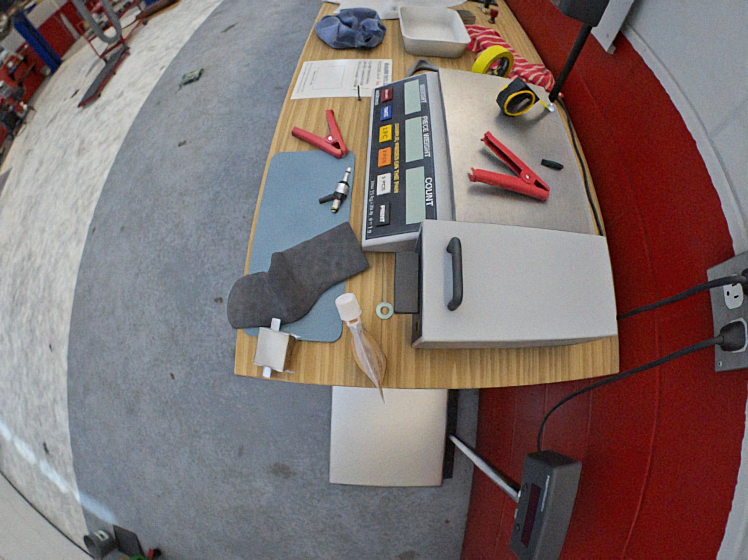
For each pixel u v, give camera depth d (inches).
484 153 15.58
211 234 57.70
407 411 45.87
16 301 54.65
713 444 6.39
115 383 49.44
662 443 10.24
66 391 47.97
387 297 17.74
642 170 13.83
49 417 45.29
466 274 12.83
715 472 5.56
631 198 15.47
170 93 71.89
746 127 4.72
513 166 15.02
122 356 51.11
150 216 59.55
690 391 9.18
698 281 9.62
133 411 48.02
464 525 42.68
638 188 14.56
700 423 7.77
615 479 13.38
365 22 22.56
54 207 63.49
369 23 22.47
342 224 18.42
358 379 16.60
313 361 16.88
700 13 4.39
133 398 48.79
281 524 43.06
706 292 8.97
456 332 12.23
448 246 12.69
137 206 60.55
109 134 69.69
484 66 18.84
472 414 48.51
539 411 27.65
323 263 17.79
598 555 11.16
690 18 5.15
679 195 10.72
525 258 12.98
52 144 74.53
